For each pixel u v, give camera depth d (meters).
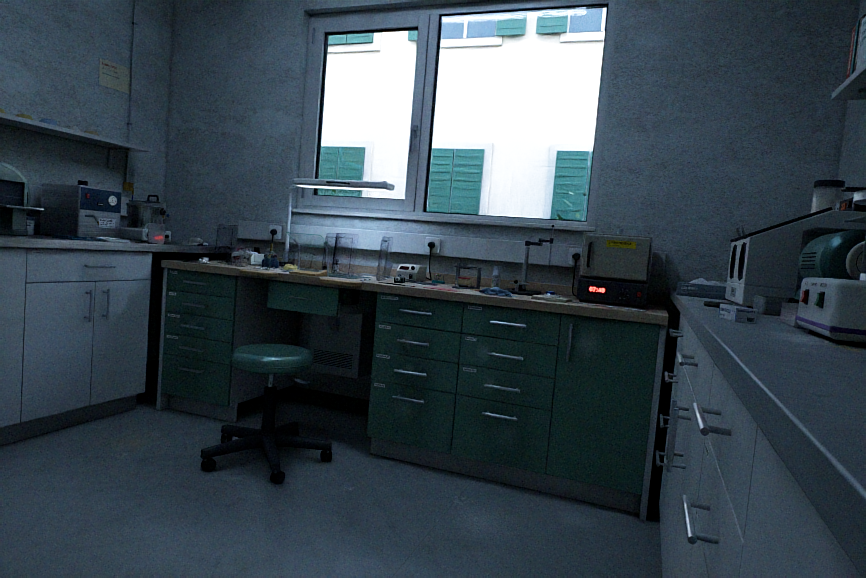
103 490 2.153
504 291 2.479
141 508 2.040
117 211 3.096
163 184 3.840
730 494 0.738
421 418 2.598
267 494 2.234
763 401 0.510
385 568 1.791
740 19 2.634
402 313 2.615
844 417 0.425
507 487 2.494
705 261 2.717
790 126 2.578
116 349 2.916
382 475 2.511
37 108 3.021
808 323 1.031
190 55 3.741
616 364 2.295
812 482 0.352
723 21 2.658
